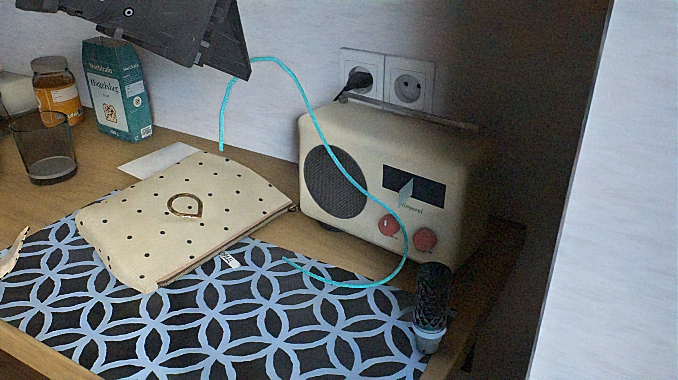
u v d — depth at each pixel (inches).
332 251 28.16
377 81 30.83
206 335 23.10
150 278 25.15
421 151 24.42
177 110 40.53
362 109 28.52
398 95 30.77
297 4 31.72
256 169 35.86
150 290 25.05
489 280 26.13
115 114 38.96
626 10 9.24
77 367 21.70
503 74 27.53
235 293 25.37
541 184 28.98
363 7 29.76
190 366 21.66
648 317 11.34
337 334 23.11
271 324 23.63
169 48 17.93
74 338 22.99
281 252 28.05
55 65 39.78
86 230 27.29
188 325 23.61
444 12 27.69
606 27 9.53
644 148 10.01
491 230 29.72
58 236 29.37
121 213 27.45
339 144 26.65
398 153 24.80
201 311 24.35
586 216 11.09
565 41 25.47
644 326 11.47
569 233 11.43
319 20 31.44
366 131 26.18
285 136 36.39
